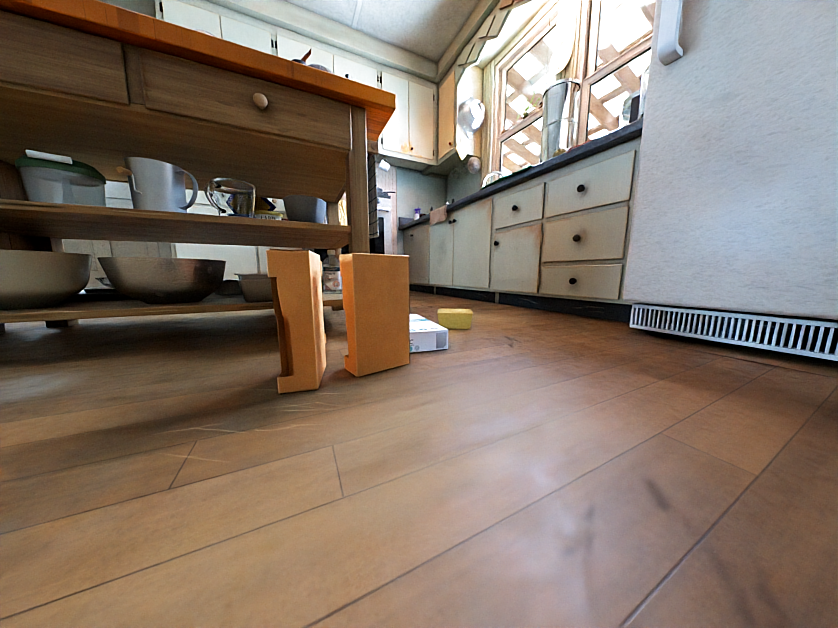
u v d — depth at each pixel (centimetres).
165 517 21.8
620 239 104.8
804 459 28.5
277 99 70.4
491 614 15.6
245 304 74.9
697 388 46.7
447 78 259.8
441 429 34.5
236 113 67.0
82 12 51.5
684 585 17.0
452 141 257.8
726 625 15.0
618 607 15.9
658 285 78.1
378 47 244.7
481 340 80.7
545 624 15.1
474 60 219.2
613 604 16.1
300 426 35.1
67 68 53.6
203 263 74.5
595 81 169.3
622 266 105.2
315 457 29.2
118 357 63.5
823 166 52.0
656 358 63.5
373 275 51.0
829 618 15.2
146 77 58.9
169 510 22.4
